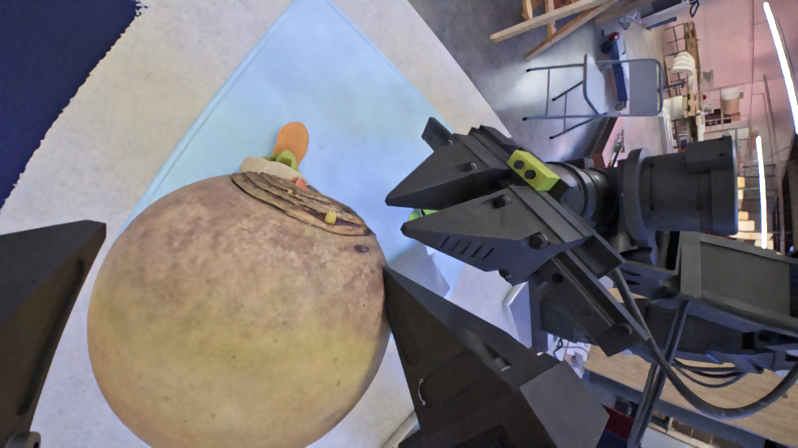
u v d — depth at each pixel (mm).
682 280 185
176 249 62
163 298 57
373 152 284
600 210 187
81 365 155
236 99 206
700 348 249
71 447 147
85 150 154
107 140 161
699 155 125
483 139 177
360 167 276
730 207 116
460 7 1429
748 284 168
